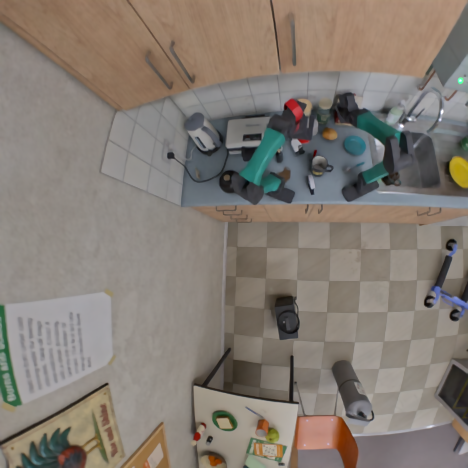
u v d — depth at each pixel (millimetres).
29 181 354
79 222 521
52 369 370
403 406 1328
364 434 1379
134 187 766
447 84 449
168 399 914
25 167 338
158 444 730
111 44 336
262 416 1024
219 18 311
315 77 764
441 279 1325
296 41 363
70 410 373
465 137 698
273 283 1830
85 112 490
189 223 1254
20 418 228
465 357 1209
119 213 692
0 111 241
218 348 1753
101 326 578
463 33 269
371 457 1291
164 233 991
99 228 601
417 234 1529
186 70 438
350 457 856
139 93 540
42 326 374
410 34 261
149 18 290
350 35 317
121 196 698
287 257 1825
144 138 785
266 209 1242
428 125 813
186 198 1128
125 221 725
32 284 365
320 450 1466
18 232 334
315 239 1778
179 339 1098
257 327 1820
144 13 275
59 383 377
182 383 1082
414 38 266
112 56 375
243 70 472
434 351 1337
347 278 1667
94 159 559
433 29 221
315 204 1050
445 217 1079
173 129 1001
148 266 865
